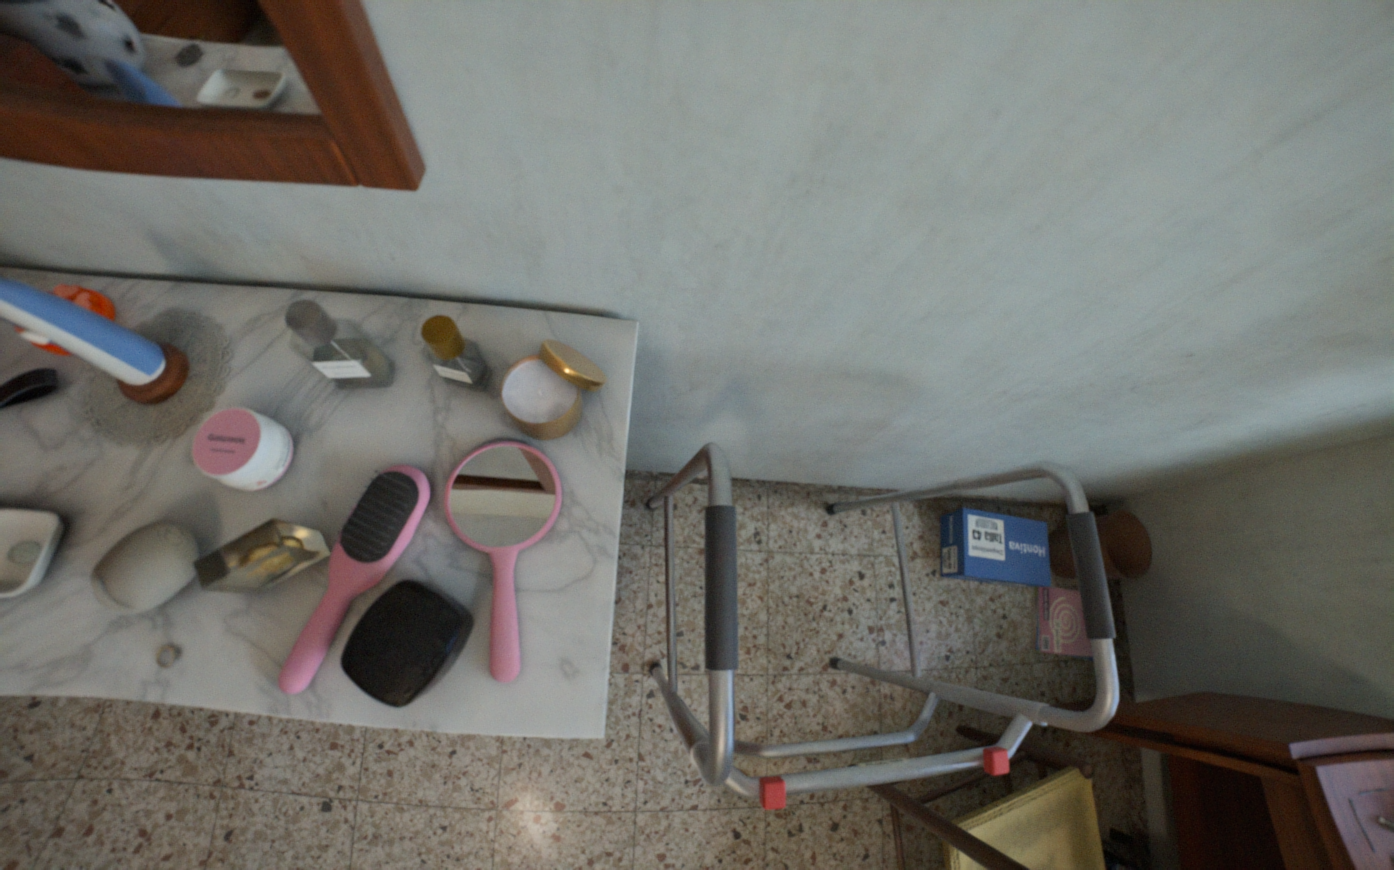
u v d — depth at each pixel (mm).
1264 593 1024
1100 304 512
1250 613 1050
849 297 536
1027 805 827
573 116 333
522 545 455
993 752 576
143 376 411
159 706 943
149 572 347
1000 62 276
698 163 373
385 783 999
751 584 1306
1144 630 1339
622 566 1260
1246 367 614
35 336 325
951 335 599
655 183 393
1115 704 504
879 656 1304
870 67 290
